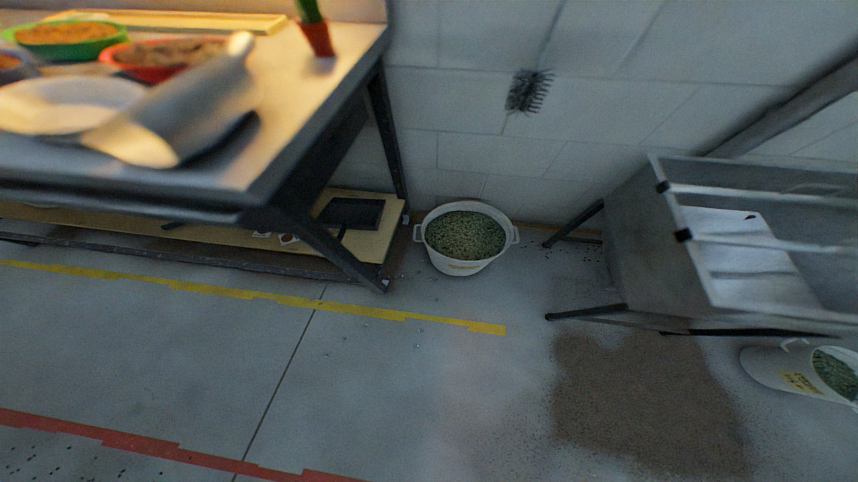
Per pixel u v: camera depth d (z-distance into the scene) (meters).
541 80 0.532
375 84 0.581
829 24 0.423
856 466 0.744
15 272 1.134
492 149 0.809
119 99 0.329
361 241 0.966
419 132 0.782
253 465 0.757
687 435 0.788
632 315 1.001
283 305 1.037
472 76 0.591
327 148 0.482
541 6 0.453
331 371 0.898
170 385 0.878
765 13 0.421
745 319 0.516
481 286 1.076
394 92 0.660
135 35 0.471
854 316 0.383
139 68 0.331
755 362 0.855
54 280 1.110
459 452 0.770
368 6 0.471
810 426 0.798
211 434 0.800
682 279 0.468
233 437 0.795
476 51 0.538
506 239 0.906
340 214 1.039
